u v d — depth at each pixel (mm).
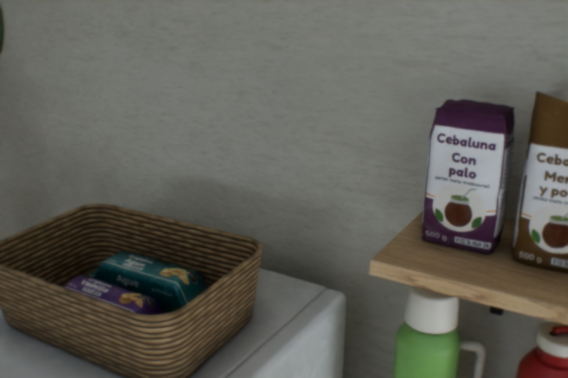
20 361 703
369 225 925
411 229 767
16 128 1362
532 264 660
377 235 923
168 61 1050
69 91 1219
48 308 697
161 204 1161
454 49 780
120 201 1226
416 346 757
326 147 927
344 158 916
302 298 872
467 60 775
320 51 886
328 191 948
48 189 1356
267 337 774
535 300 591
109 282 835
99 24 1118
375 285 950
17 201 1446
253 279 774
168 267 823
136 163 1167
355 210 931
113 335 651
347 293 984
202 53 1005
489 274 646
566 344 667
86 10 1127
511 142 666
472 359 893
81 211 918
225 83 996
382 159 882
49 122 1285
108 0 1088
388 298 944
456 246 707
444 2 769
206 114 1037
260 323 805
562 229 631
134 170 1176
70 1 1145
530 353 715
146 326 618
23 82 1299
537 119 616
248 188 1033
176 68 1045
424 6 785
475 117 658
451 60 786
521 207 652
